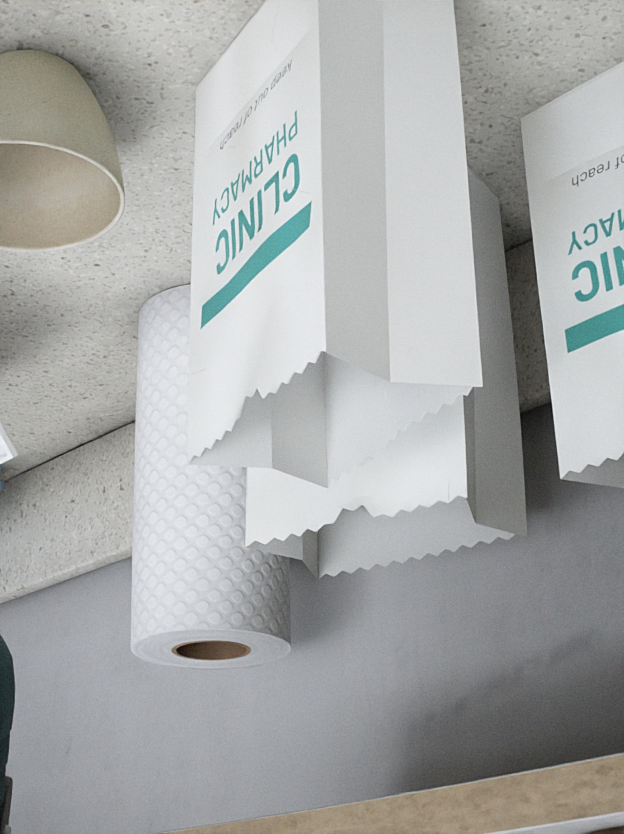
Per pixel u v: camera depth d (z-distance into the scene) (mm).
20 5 658
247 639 845
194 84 721
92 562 1094
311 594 952
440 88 627
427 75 628
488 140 772
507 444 759
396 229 596
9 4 657
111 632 1091
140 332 928
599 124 712
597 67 713
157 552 850
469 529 766
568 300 697
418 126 616
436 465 709
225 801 956
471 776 820
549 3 667
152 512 863
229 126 677
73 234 725
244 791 946
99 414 1092
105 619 1101
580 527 815
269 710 950
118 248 868
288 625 861
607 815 502
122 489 1088
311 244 572
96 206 719
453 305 588
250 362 608
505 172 801
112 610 1097
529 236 866
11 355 996
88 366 1016
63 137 648
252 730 956
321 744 909
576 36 690
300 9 624
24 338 973
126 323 958
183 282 909
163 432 877
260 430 658
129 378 1035
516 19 678
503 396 768
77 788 1071
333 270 563
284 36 635
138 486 884
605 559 797
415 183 606
